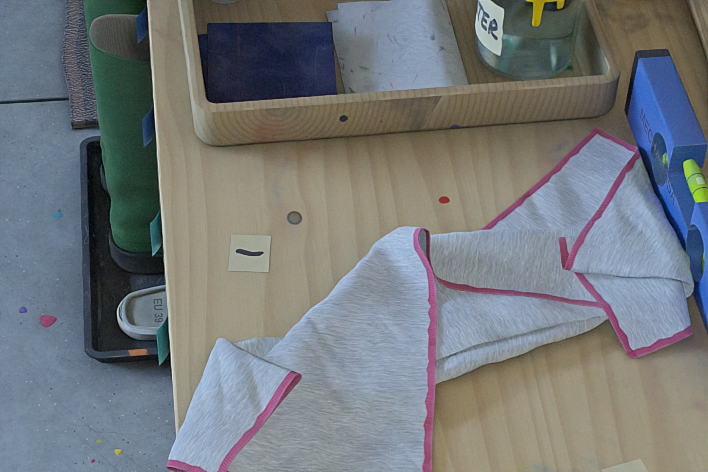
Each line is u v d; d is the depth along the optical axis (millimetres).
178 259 1029
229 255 1032
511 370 978
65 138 2413
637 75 1098
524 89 1097
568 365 982
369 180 1081
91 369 2126
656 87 1073
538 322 989
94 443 2047
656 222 1037
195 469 903
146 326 2150
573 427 951
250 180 1078
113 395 2099
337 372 961
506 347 977
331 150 1099
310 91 1114
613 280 1019
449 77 1130
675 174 1081
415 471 924
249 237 1043
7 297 2203
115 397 2097
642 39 1188
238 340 986
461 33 1179
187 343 983
